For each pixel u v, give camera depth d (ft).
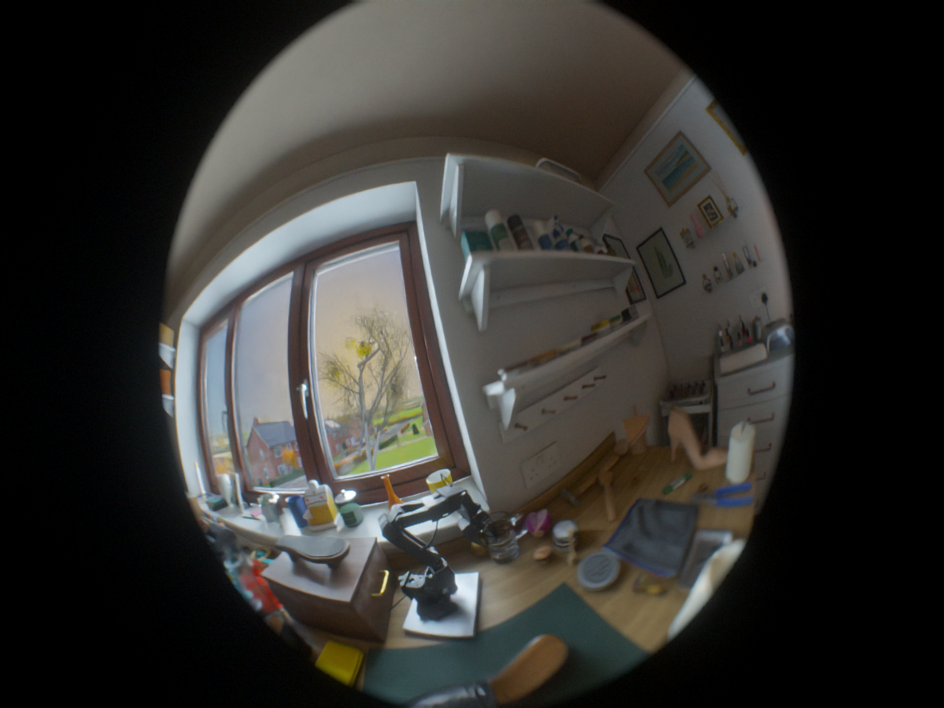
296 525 0.830
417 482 1.841
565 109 1.648
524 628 0.348
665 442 2.057
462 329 1.677
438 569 0.682
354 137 1.416
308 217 1.536
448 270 1.778
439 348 2.371
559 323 2.001
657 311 2.945
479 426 1.520
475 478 1.788
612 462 1.450
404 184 1.958
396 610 0.499
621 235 3.407
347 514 1.131
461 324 1.685
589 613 0.283
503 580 0.757
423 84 1.118
